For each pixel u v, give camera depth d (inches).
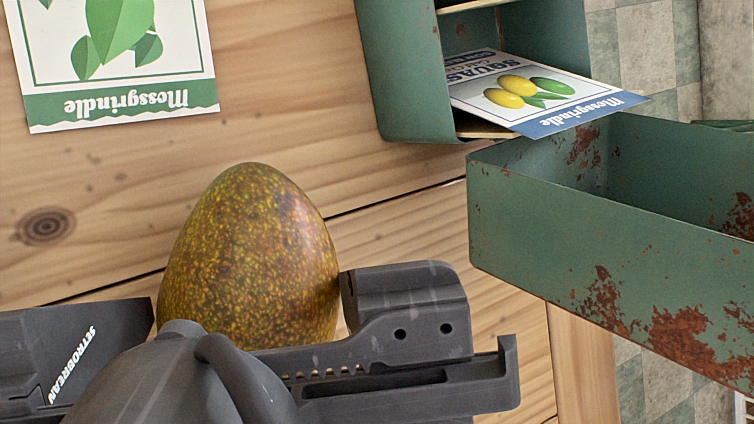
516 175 11.67
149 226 12.39
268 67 13.35
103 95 11.61
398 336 7.03
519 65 14.86
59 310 8.03
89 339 8.57
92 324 8.69
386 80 14.07
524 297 18.17
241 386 5.07
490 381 6.83
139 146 12.14
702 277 9.30
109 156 11.87
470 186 12.77
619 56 64.87
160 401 5.33
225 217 9.68
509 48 16.47
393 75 13.82
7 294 11.21
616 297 10.66
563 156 14.53
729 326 9.18
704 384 80.21
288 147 13.78
